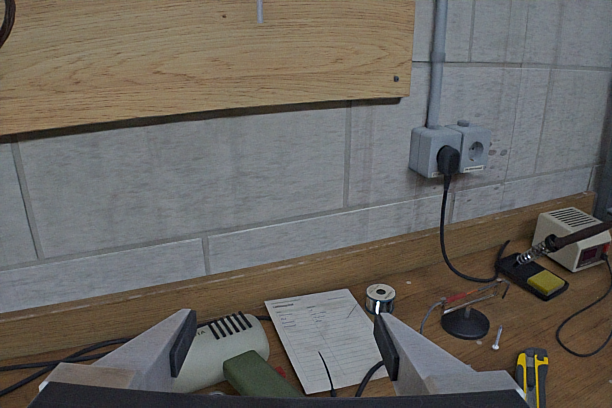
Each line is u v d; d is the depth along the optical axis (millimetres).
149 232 667
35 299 626
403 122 779
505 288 776
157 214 662
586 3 863
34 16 477
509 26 798
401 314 714
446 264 858
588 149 1045
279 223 756
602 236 814
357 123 743
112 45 528
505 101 862
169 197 660
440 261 865
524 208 935
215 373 536
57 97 523
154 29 542
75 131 571
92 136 583
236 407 79
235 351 547
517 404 80
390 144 785
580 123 994
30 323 578
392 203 839
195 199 678
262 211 733
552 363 592
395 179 818
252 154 689
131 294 635
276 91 639
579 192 1088
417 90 767
